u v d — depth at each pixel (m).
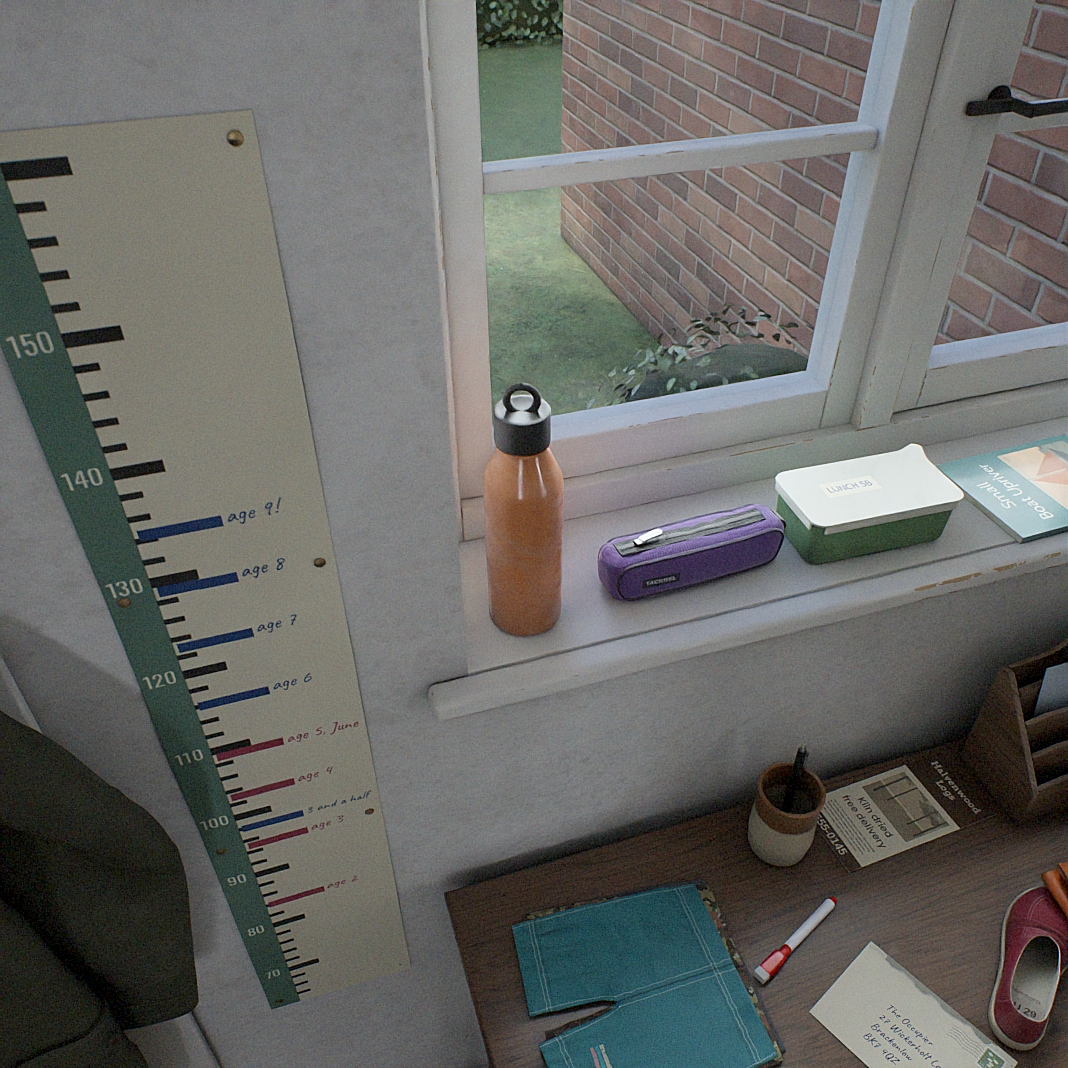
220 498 0.669
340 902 1.026
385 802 0.944
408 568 0.765
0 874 0.744
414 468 0.707
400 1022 1.243
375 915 1.063
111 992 0.886
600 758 1.016
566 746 0.983
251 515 0.686
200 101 0.513
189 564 0.695
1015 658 1.166
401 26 0.522
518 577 0.849
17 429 0.593
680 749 1.054
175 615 0.719
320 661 0.796
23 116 0.492
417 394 0.668
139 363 0.591
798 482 0.989
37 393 0.580
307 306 0.603
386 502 0.718
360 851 0.980
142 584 0.692
